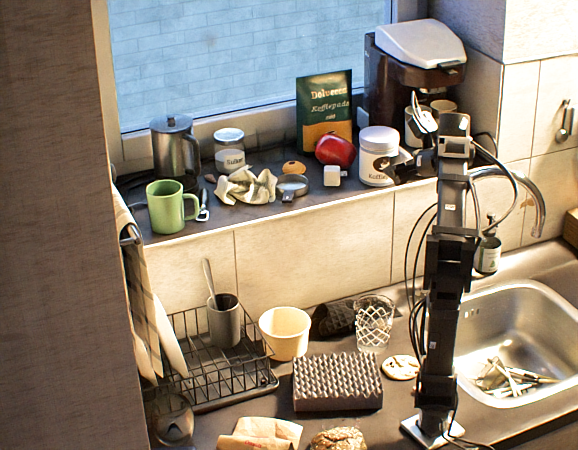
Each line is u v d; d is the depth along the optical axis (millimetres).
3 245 1143
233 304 2028
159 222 1947
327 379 1897
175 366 1861
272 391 1918
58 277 1199
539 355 2247
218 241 1991
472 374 2209
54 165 1122
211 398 1905
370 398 1854
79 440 1343
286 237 2061
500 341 2294
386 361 1987
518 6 2030
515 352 2274
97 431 1349
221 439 1721
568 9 2094
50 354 1250
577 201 2404
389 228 2172
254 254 2047
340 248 2140
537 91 2165
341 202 2076
